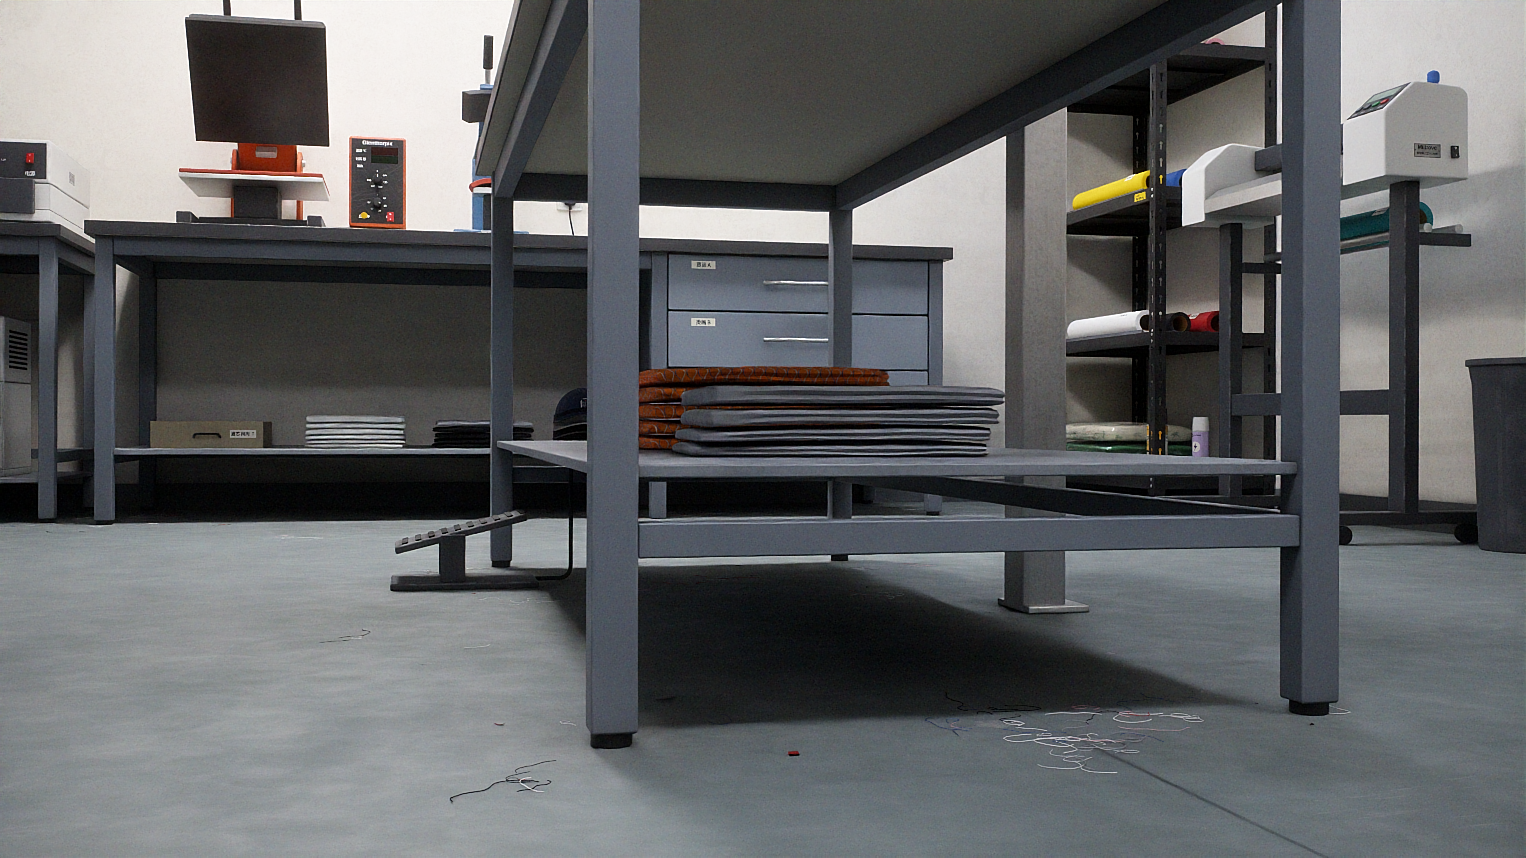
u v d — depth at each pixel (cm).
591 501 126.3
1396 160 339.8
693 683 158.7
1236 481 420.5
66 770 118.3
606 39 126.3
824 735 132.5
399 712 142.3
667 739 130.6
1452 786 114.6
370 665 169.6
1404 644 188.6
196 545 332.2
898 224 523.6
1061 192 221.4
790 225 514.7
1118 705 147.1
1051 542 136.0
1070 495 192.2
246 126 443.5
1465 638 194.1
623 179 126.6
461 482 489.0
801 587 251.6
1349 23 422.8
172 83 469.0
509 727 135.5
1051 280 221.1
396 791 111.9
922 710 144.2
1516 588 253.8
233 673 164.0
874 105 224.2
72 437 462.4
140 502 459.9
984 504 511.6
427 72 486.8
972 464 134.9
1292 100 143.3
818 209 298.8
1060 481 221.4
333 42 480.1
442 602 229.0
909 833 100.9
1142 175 467.4
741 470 130.0
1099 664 172.1
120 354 465.5
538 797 110.3
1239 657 177.6
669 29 181.2
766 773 118.1
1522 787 114.3
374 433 426.4
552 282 489.0
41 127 460.3
